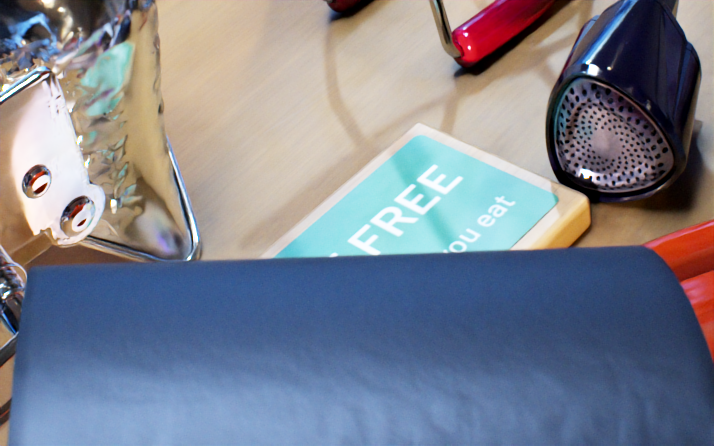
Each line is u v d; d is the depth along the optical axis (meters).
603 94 0.459
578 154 0.477
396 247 0.467
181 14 0.639
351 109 0.555
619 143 0.467
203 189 0.533
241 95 0.578
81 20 0.452
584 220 0.470
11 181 0.315
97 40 0.455
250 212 0.516
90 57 0.454
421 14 0.600
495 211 0.471
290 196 0.519
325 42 0.597
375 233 0.474
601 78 0.456
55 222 0.332
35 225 0.327
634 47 0.465
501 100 0.541
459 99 0.547
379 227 0.476
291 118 0.558
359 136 0.540
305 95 0.569
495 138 0.523
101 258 0.512
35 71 0.306
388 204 0.485
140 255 0.489
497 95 0.544
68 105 0.458
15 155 0.312
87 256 0.514
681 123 0.463
